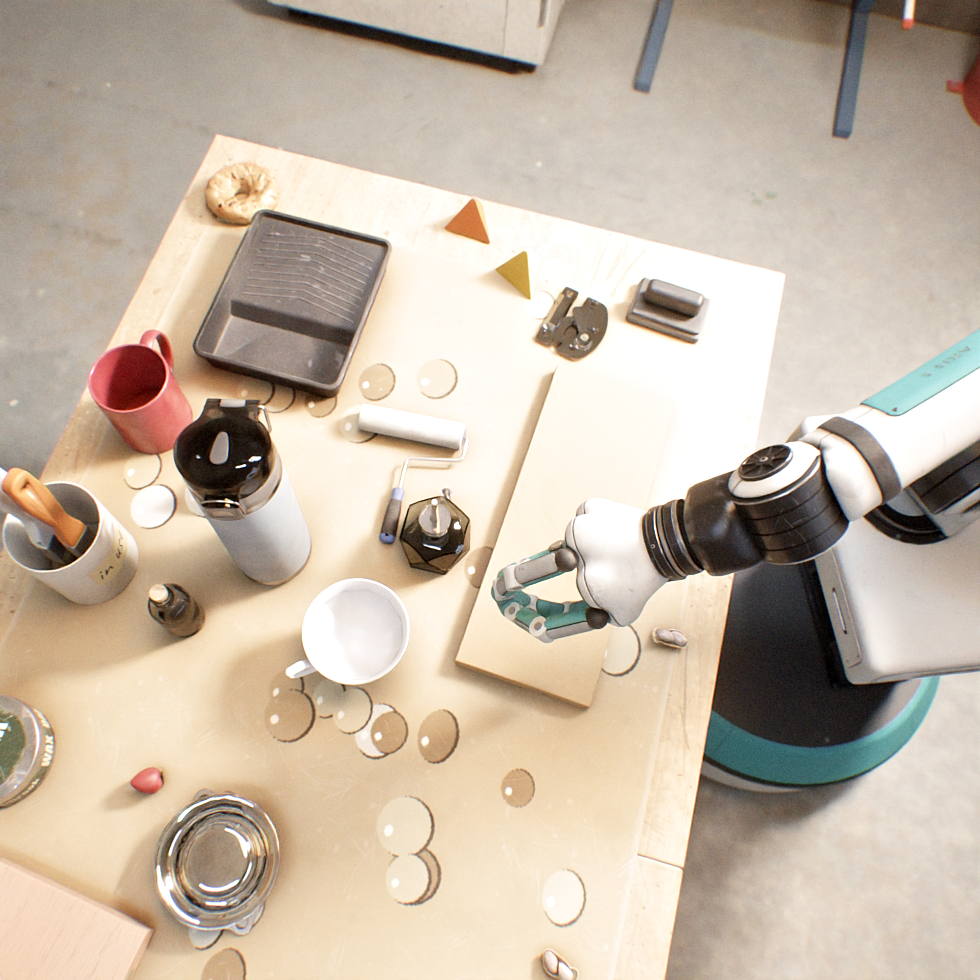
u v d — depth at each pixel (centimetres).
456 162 226.3
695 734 86.5
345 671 85.1
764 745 147.1
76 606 89.7
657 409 98.2
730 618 155.1
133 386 96.7
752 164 228.6
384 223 109.2
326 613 85.9
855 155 230.7
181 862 79.1
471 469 96.7
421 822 82.7
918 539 103.9
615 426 97.2
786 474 60.4
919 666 98.6
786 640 153.8
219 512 70.1
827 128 234.1
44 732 82.3
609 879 81.2
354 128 229.7
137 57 237.2
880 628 99.8
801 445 62.7
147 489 94.8
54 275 209.8
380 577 91.7
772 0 252.1
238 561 85.0
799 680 151.2
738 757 150.0
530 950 78.8
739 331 104.5
